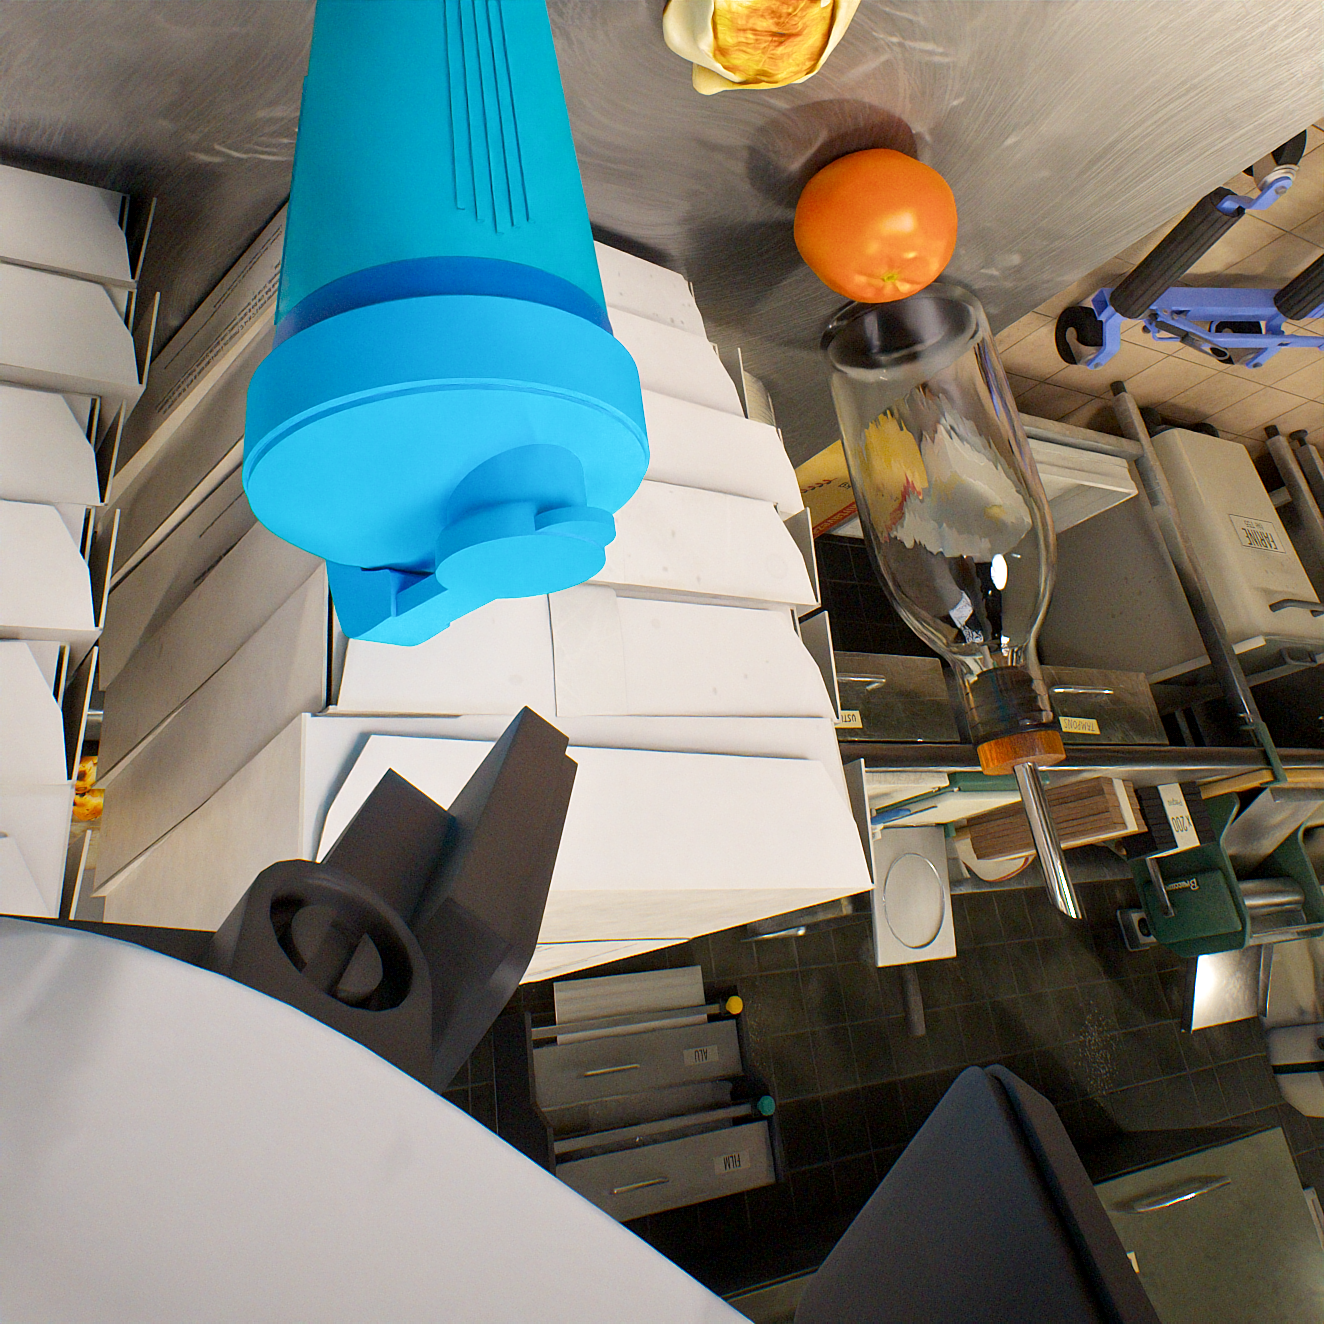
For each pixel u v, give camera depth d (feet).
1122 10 1.355
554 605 1.119
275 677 1.077
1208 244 6.755
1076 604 9.589
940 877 6.419
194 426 1.543
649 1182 5.583
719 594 1.259
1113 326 7.580
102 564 1.167
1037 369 8.754
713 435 1.413
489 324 0.770
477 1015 0.233
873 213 1.408
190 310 1.605
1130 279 7.246
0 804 1.003
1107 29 1.379
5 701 1.042
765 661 1.239
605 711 1.096
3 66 1.199
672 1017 6.309
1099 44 1.399
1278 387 9.646
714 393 1.523
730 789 1.100
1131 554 9.272
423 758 0.961
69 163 1.331
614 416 0.810
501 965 0.235
